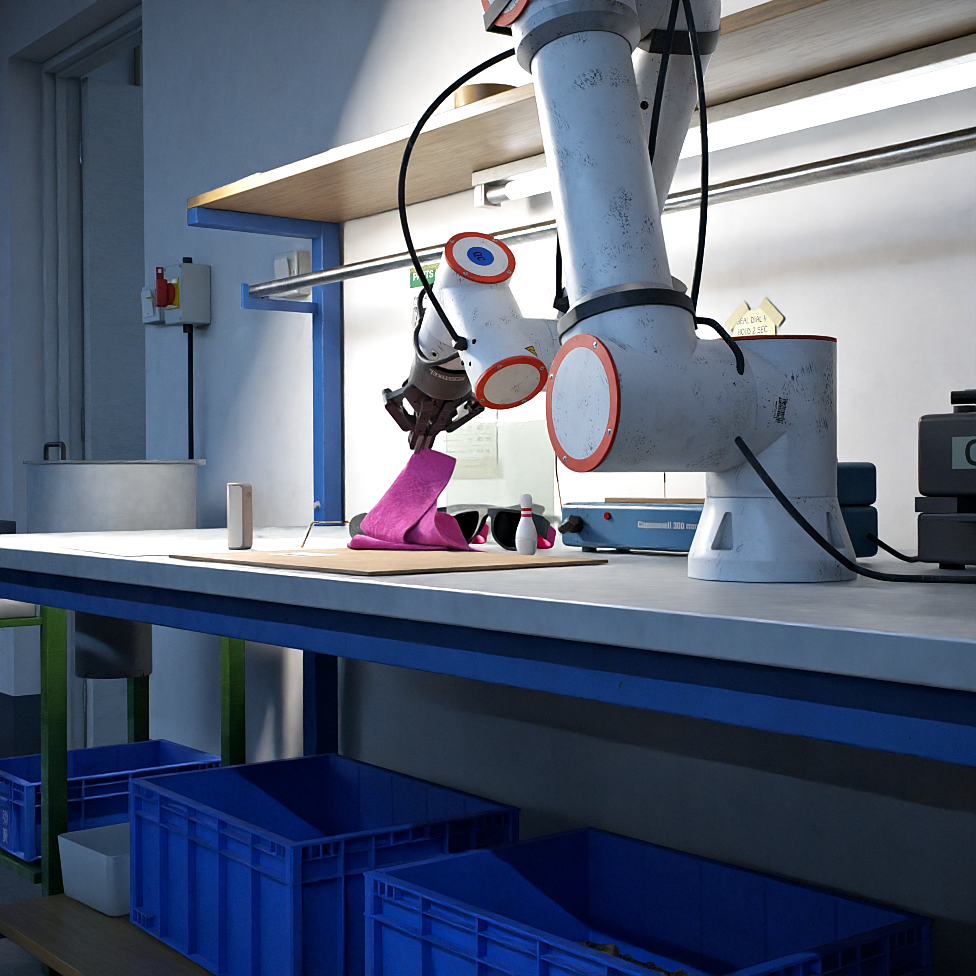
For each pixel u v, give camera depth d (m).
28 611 2.681
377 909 1.744
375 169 2.369
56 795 2.694
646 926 1.871
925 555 1.446
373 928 1.741
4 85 4.322
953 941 1.796
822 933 1.654
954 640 0.842
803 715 0.974
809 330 1.962
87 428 4.389
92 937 2.265
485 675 1.246
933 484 1.437
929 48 1.705
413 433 1.809
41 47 4.194
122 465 2.854
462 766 2.581
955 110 1.783
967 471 1.405
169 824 2.204
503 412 2.481
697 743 2.131
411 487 1.823
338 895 1.928
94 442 4.381
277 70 3.069
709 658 1.041
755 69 1.801
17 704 4.314
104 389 4.402
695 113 1.999
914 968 1.546
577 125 1.299
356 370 2.840
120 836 2.569
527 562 1.515
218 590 1.550
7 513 4.337
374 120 2.783
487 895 1.847
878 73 1.762
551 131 1.318
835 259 1.927
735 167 2.064
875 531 1.552
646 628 1.040
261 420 3.136
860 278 1.896
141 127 4.484
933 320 1.810
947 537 1.424
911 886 1.843
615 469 1.248
